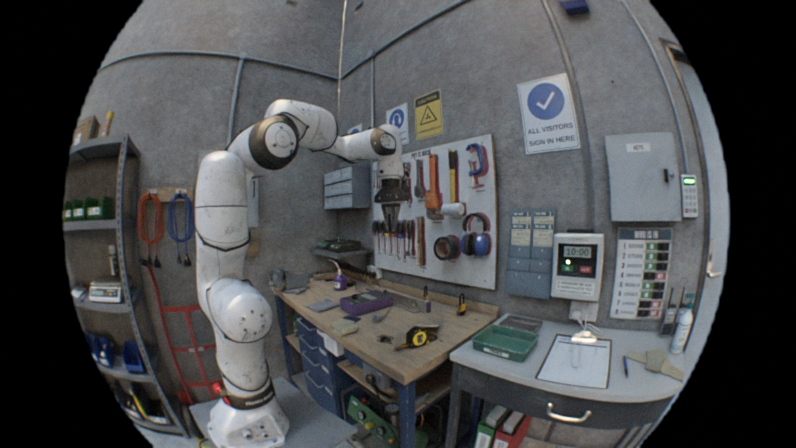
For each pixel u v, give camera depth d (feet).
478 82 3.739
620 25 1.790
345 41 6.777
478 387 2.297
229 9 4.370
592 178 2.622
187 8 3.423
